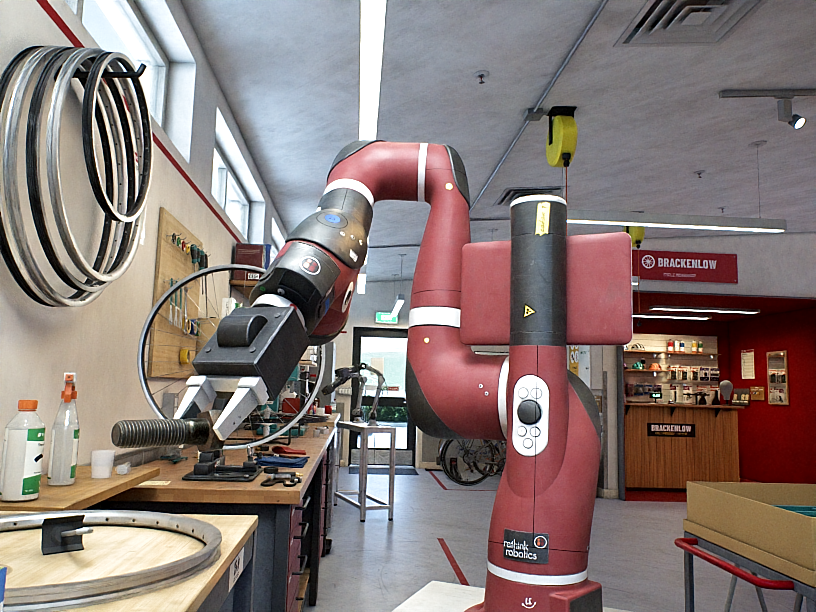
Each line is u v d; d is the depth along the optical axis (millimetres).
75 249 1454
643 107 4027
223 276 3723
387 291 10180
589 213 4604
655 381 10230
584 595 841
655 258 7962
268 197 5358
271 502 1874
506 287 979
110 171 1909
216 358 620
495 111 3969
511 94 3743
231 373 617
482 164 4934
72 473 1498
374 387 10202
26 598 636
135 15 2508
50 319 1659
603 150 4767
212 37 2977
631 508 6983
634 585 4171
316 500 3663
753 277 8040
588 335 919
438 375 1018
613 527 5962
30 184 1349
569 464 870
